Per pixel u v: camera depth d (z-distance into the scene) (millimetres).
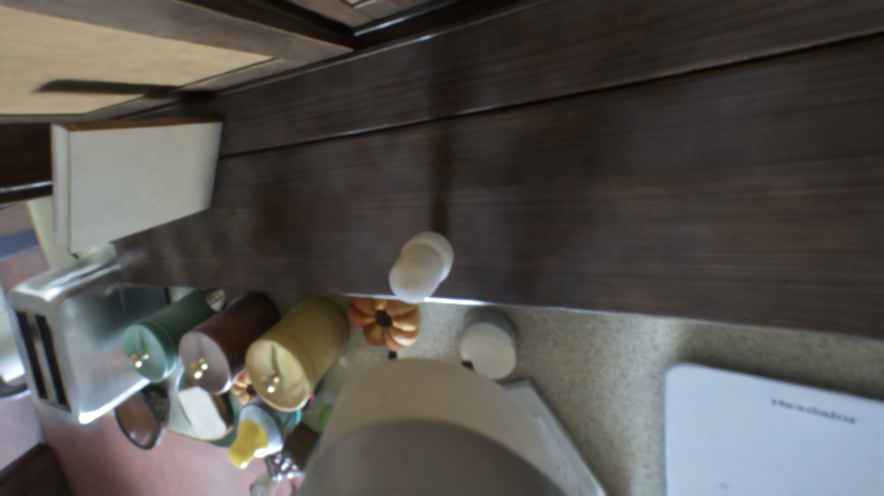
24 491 3238
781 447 392
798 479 394
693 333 411
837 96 267
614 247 334
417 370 136
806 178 280
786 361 388
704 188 301
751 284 304
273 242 505
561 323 463
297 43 319
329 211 454
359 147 416
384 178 412
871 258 279
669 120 300
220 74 407
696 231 309
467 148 366
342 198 441
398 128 394
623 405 456
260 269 527
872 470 372
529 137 341
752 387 388
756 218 294
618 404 458
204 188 514
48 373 671
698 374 403
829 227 282
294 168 462
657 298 330
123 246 656
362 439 94
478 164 365
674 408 419
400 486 77
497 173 360
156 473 2806
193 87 439
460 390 126
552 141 334
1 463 3992
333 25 366
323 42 334
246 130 481
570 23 311
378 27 376
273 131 463
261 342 509
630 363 442
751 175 289
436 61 360
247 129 480
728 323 316
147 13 207
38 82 335
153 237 615
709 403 406
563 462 467
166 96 470
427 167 388
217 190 528
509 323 479
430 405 118
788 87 273
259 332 615
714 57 283
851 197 275
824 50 266
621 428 463
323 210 457
